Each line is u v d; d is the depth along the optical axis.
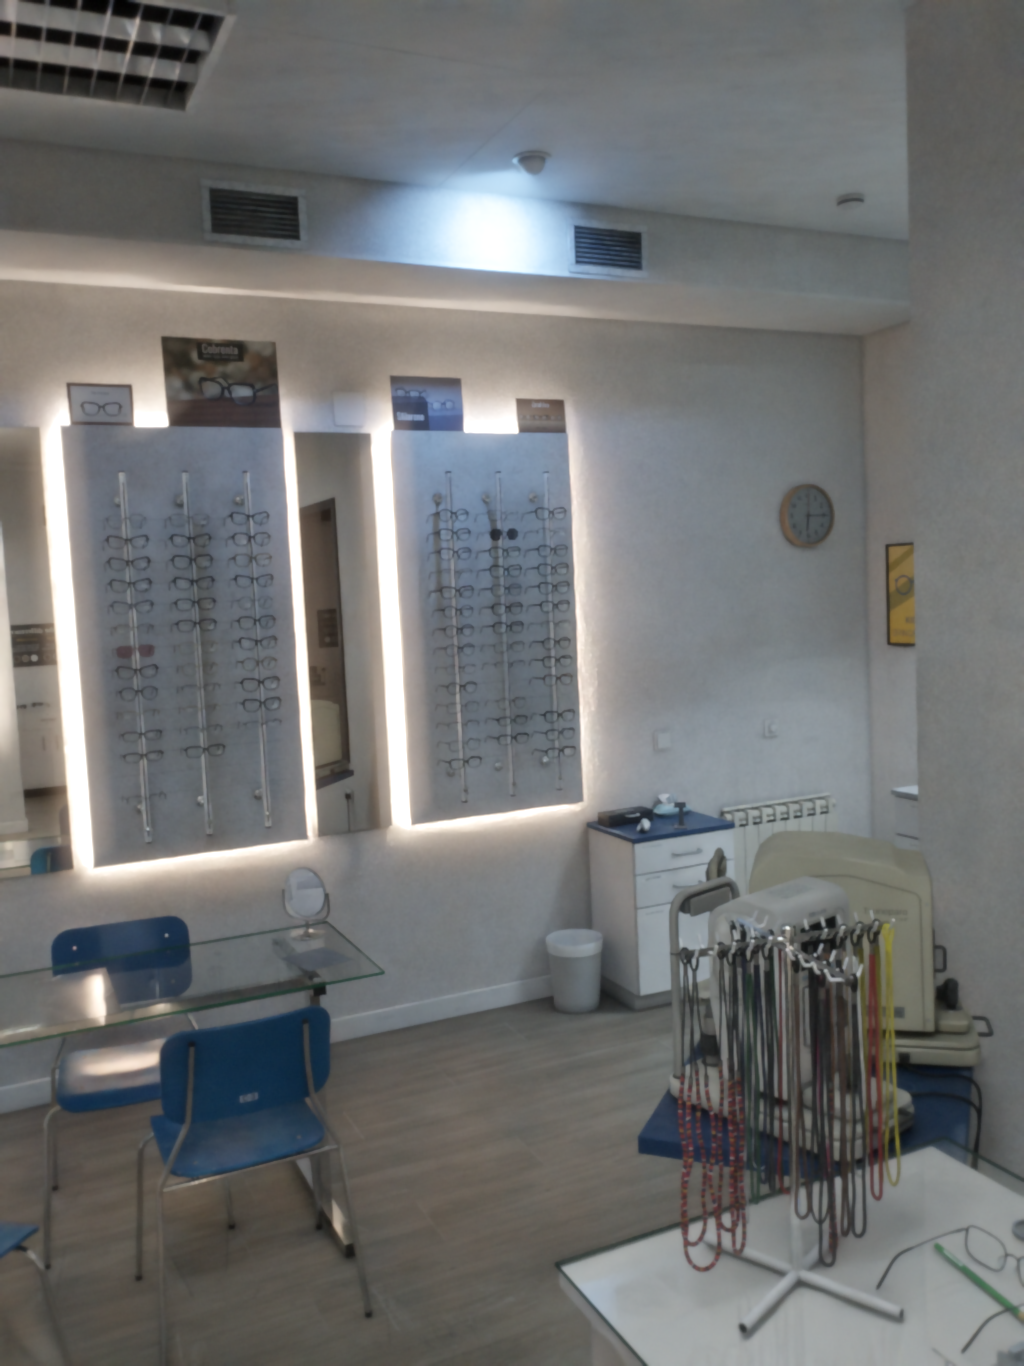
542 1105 4.057
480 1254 3.166
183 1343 2.843
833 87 3.416
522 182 4.099
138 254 3.833
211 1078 2.743
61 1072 3.404
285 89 3.263
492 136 3.670
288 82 3.220
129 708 4.221
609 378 5.096
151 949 3.653
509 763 4.744
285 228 4.060
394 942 4.811
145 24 2.810
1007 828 2.726
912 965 2.534
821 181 4.230
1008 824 2.722
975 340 2.702
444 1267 3.113
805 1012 2.259
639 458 5.184
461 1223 3.325
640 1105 4.023
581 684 5.122
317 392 4.543
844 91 3.448
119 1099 3.241
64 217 3.592
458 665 4.612
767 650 5.546
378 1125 3.961
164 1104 2.725
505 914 5.024
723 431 5.368
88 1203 3.530
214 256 3.893
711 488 5.357
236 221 3.831
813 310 5.091
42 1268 2.516
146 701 4.245
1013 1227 1.422
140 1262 3.108
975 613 2.764
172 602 4.145
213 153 3.706
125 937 3.640
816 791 5.722
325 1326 2.884
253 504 4.371
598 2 2.854
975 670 2.777
